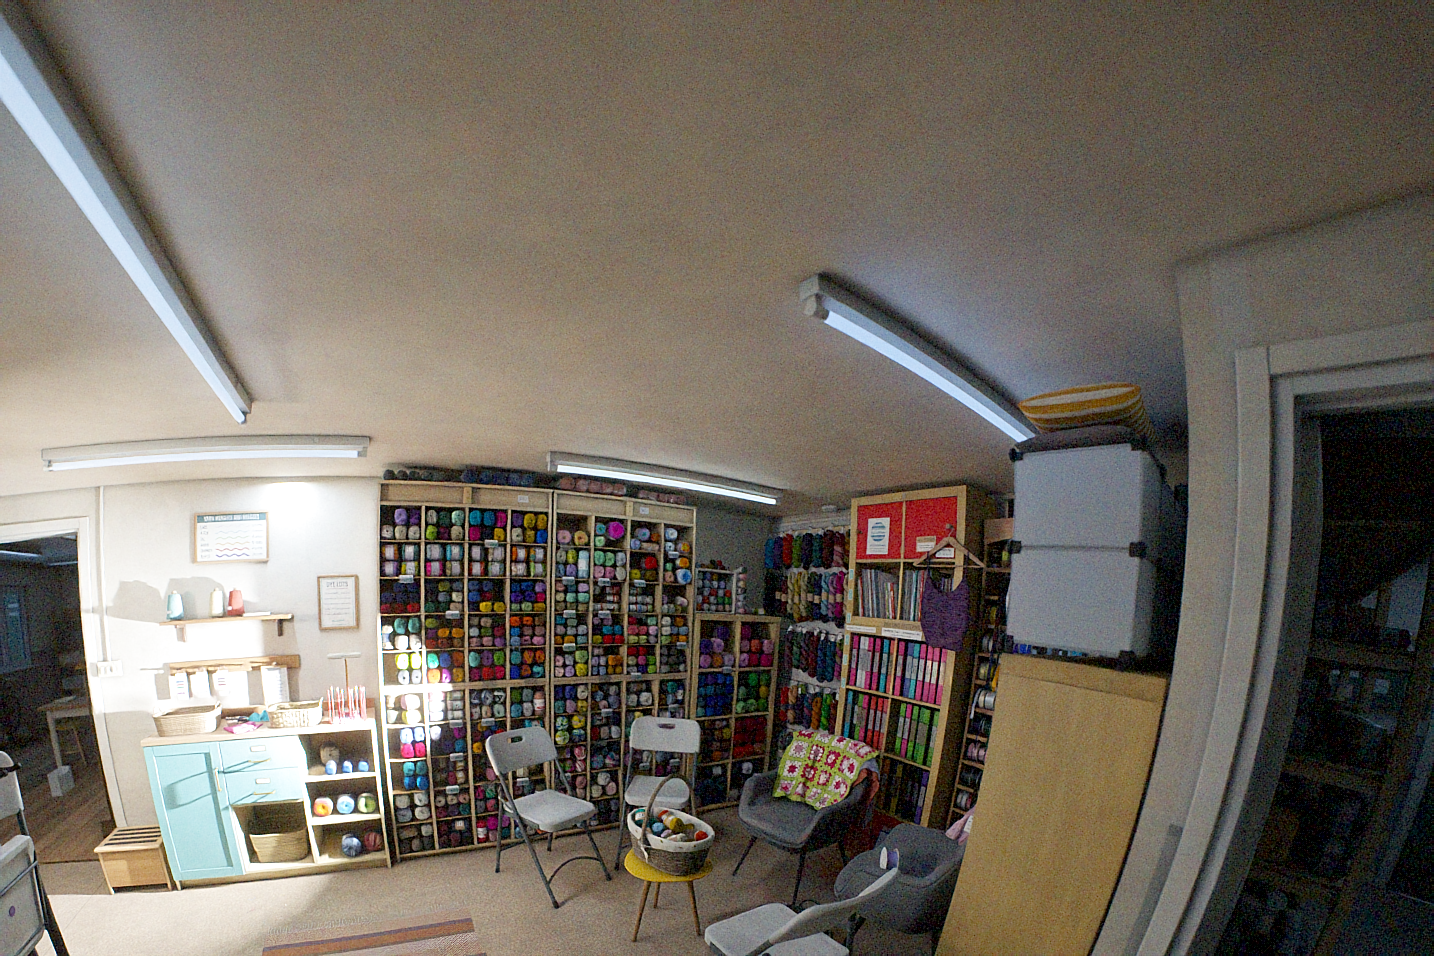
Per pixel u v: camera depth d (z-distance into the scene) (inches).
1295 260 13.74
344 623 112.19
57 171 12.51
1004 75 12.68
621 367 57.00
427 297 39.14
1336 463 29.27
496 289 38.92
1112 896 33.98
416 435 81.18
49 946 62.91
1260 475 19.18
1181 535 39.09
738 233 30.35
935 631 96.79
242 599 98.13
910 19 11.37
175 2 8.76
